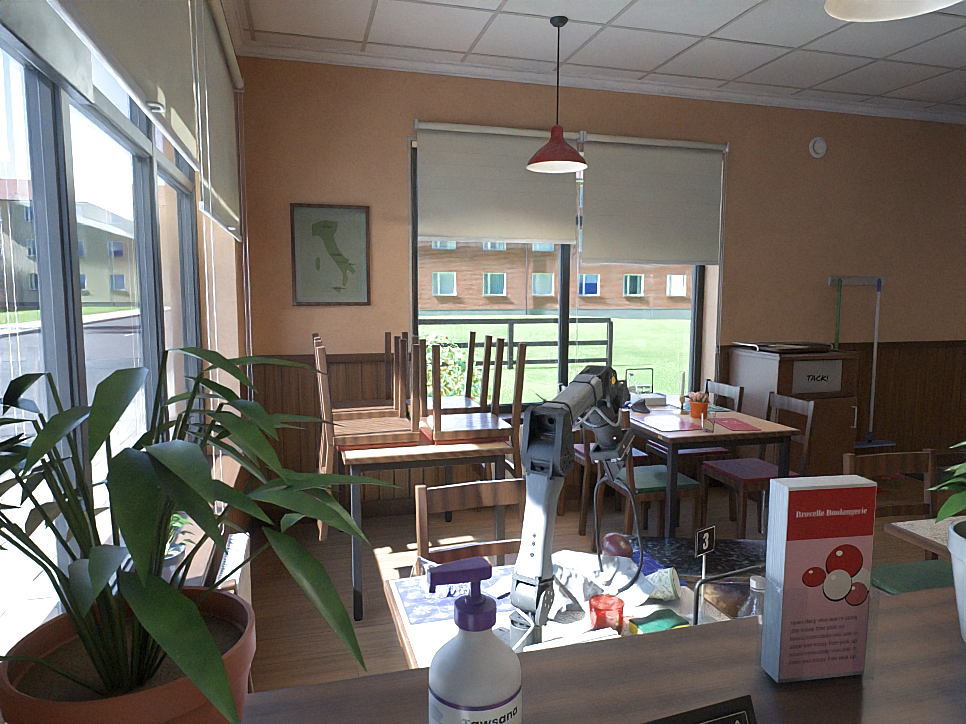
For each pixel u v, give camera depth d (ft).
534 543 4.034
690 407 12.043
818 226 16.020
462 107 13.366
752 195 15.426
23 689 1.526
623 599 4.855
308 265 12.811
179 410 10.812
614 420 4.748
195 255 10.466
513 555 11.761
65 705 1.354
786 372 14.053
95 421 1.159
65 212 4.690
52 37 3.709
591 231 14.279
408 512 13.872
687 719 1.856
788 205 15.724
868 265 16.550
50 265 4.698
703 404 11.862
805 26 11.291
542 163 11.665
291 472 1.745
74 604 1.448
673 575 4.966
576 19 11.040
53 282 4.714
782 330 16.045
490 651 1.619
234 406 1.509
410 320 13.536
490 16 10.927
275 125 12.440
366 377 13.388
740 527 11.344
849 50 12.403
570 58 12.865
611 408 4.740
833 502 2.213
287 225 12.682
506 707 1.587
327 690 2.220
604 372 4.579
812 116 15.652
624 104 14.318
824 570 2.235
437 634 4.395
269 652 8.580
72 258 4.756
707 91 14.704
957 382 17.746
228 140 9.318
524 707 2.134
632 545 9.279
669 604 4.829
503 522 9.853
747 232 15.492
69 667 1.616
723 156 15.111
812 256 16.062
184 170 10.298
